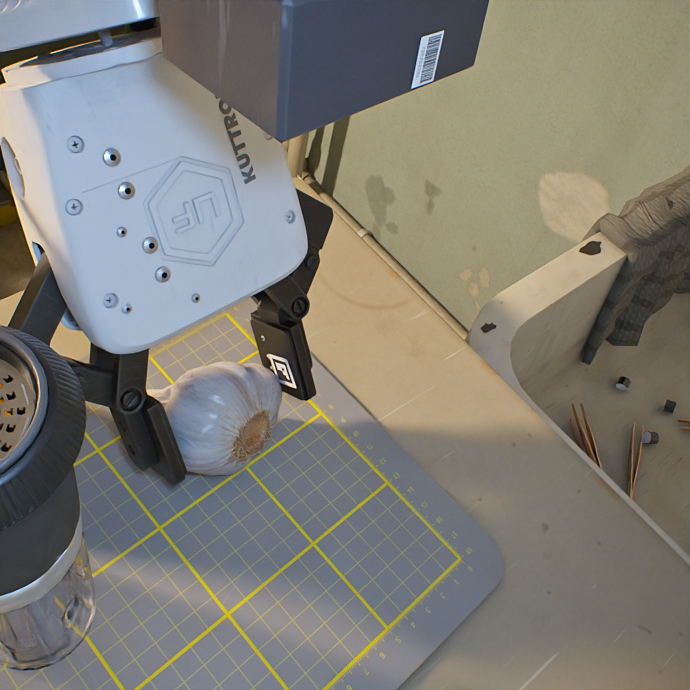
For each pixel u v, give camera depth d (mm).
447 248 1302
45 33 201
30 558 216
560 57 969
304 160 1406
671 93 877
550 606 358
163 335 283
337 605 338
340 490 372
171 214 274
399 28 167
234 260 295
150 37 255
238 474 368
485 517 380
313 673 320
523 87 1033
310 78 157
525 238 1152
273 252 307
